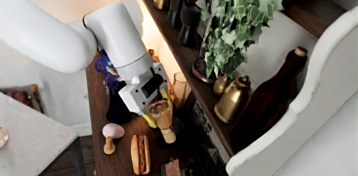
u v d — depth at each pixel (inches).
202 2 31.11
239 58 14.97
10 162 26.47
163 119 19.27
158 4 34.95
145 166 28.90
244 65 24.21
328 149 17.72
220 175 27.31
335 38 9.67
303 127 15.61
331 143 17.45
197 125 32.78
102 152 30.82
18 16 11.91
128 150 31.90
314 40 16.59
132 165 30.34
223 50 14.91
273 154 17.48
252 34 13.13
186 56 26.83
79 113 69.45
